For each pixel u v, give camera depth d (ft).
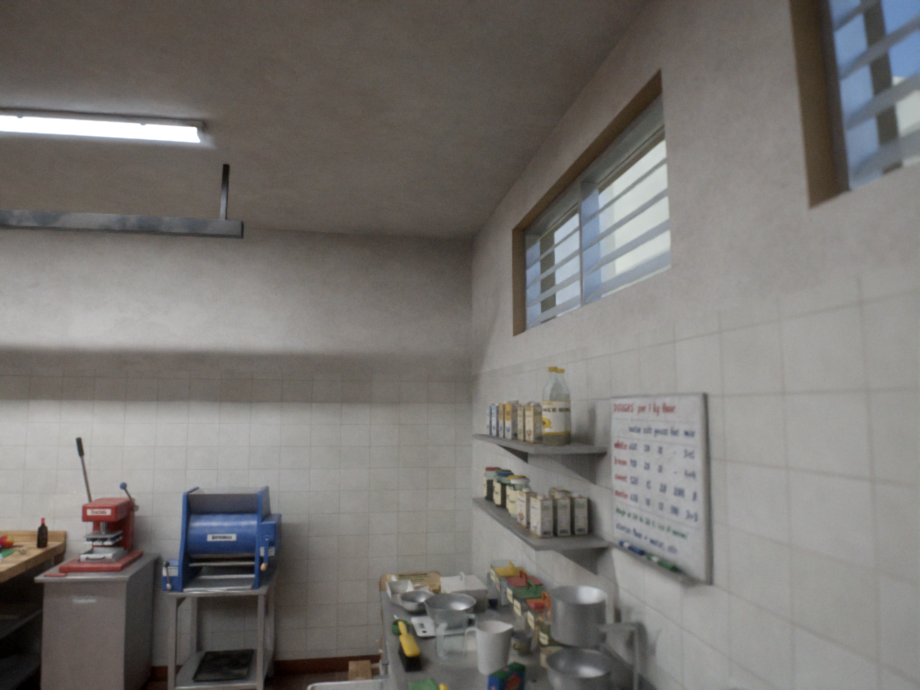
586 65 6.750
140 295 12.456
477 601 7.924
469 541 13.231
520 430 7.441
